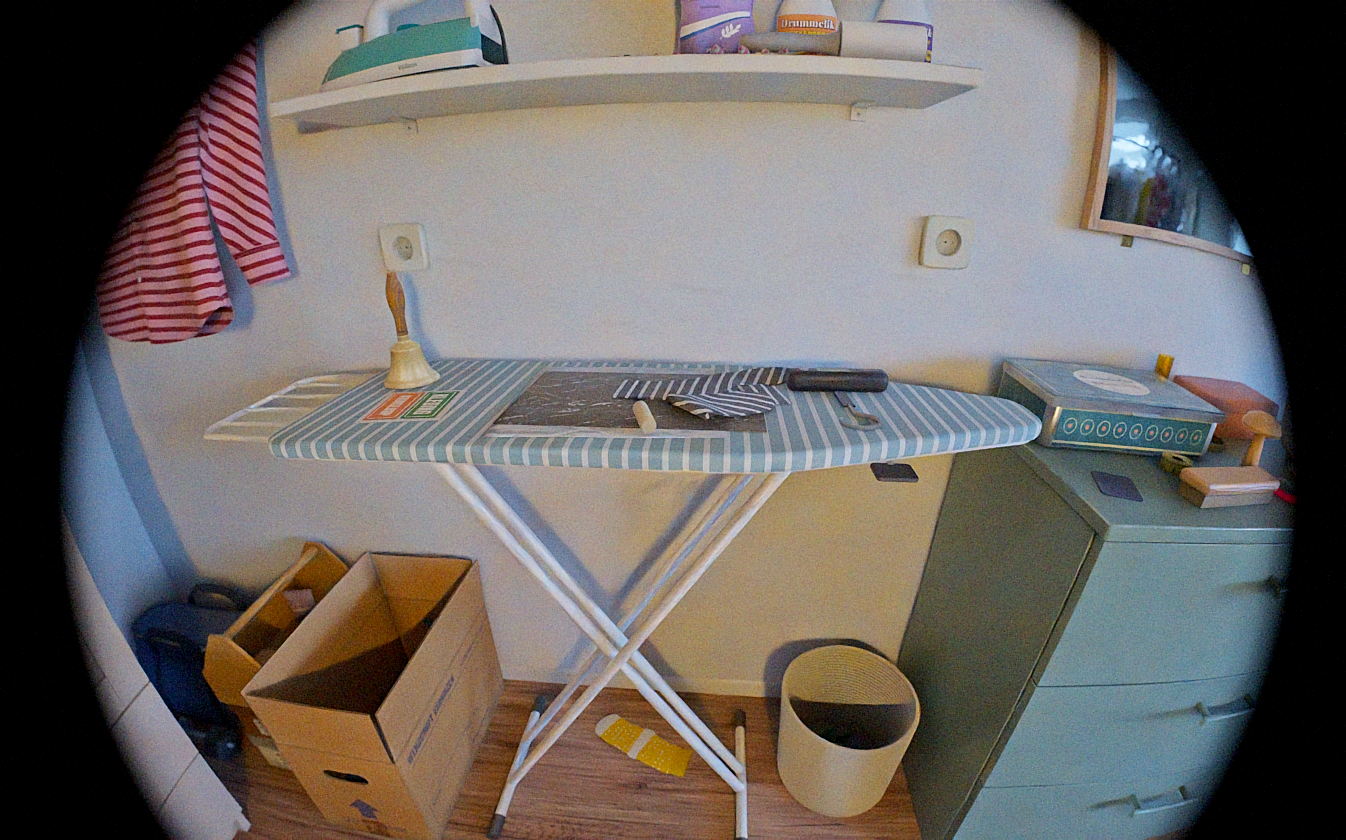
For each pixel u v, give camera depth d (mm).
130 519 1219
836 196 800
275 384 1030
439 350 971
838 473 1026
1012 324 865
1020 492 746
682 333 922
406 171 825
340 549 1225
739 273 868
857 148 764
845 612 1188
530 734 1167
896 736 1084
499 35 643
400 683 857
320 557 1181
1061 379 748
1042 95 696
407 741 891
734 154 784
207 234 713
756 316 898
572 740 1217
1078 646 637
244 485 1161
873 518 1067
